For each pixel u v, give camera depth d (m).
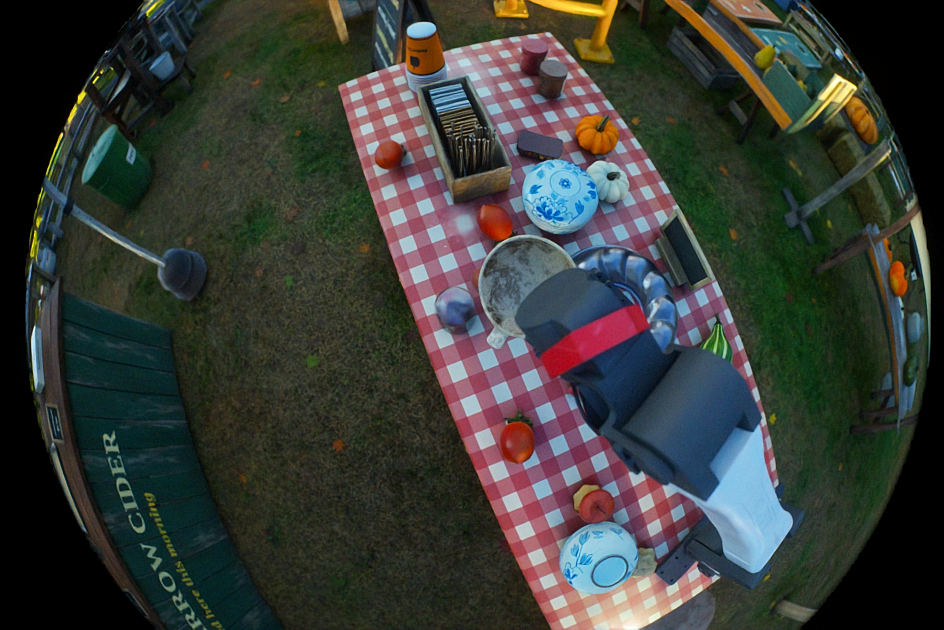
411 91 0.734
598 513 0.493
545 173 0.581
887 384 1.372
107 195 1.378
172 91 1.915
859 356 1.504
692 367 0.188
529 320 0.230
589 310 0.201
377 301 1.545
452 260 0.646
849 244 1.500
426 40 0.593
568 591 0.518
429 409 1.451
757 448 0.178
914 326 1.341
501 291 0.455
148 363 1.215
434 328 0.620
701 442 0.165
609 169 0.647
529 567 0.531
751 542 0.186
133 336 1.149
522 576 1.295
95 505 0.477
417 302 0.629
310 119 1.770
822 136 1.841
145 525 0.747
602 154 0.703
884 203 1.460
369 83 0.742
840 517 1.242
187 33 1.974
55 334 0.565
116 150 1.234
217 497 1.320
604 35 1.741
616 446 0.200
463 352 0.612
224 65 1.948
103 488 0.603
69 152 1.449
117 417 0.875
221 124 1.790
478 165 0.628
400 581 1.281
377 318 1.529
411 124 0.712
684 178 1.719
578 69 0.763
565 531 0.546
